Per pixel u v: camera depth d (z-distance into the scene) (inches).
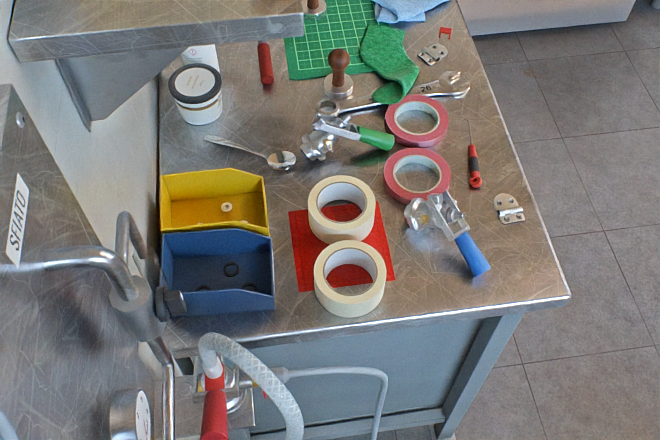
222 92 48.48
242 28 21.43
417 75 49.57
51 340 20.14
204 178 41.22
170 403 27.39
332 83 48.08
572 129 92.47
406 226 41.99
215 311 38.10
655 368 72.95
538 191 86.42
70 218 23.42
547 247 41.18
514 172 44.47
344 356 49.19
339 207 42.73
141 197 38.75
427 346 49.96
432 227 40.38
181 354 37.88
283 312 38.59
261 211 42.39
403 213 42.55
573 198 85.82
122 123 35.97
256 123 46.80
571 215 84.32
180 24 20.96
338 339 46.28
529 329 75.48
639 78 98.17
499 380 72.09
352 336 46.19
